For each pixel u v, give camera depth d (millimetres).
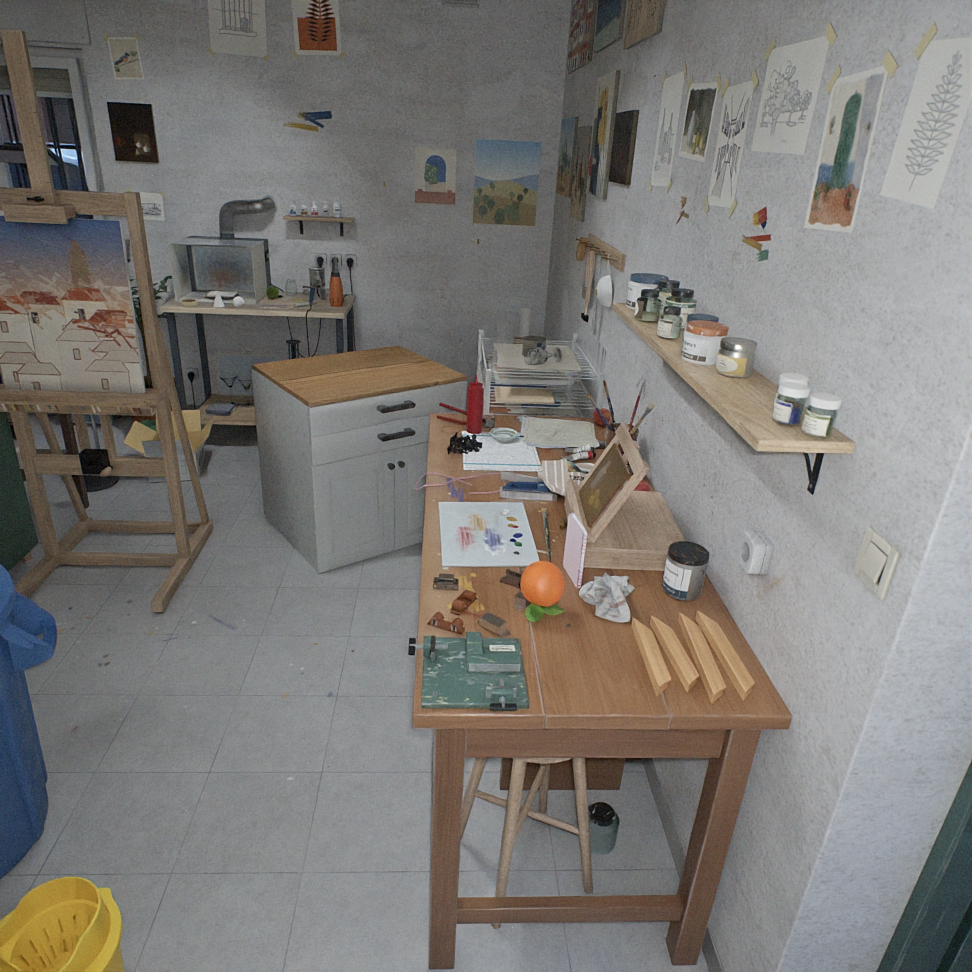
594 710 1311
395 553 3331
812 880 1259
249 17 3885
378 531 3252
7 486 2915
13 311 2573
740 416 1237
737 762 1420
